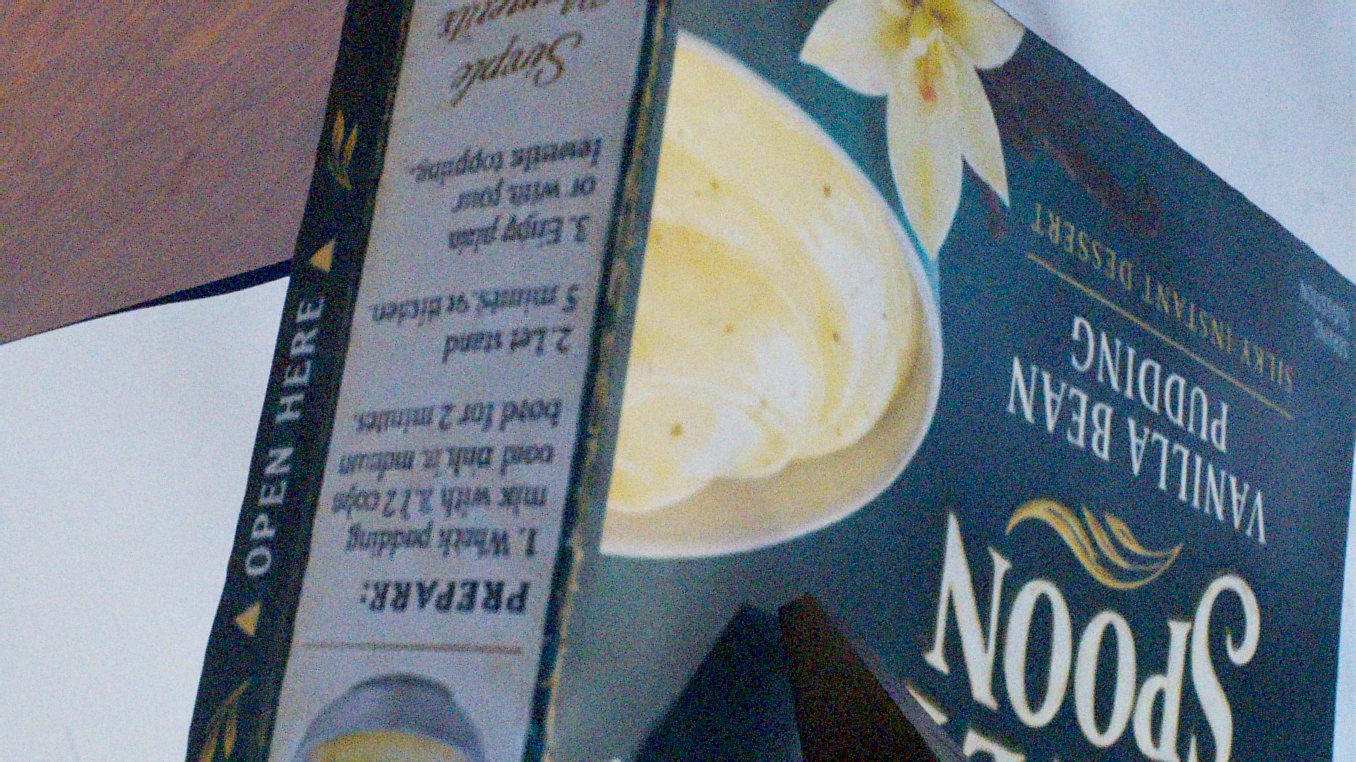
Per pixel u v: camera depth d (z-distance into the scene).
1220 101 0.920
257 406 0.897
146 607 0.821
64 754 0.799
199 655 0.828
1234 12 0.907
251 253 0.844
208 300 0.899
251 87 0.606
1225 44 0.912
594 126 0.140
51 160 0.595
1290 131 0.903
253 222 0.788
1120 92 0.936
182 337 0.875
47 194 0.628
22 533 0.806
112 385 0.839
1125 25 0.933
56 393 0.824
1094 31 0.937
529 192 0.141
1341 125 0.879
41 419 0.818
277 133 0.671
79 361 0.833
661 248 0.138
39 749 0.797
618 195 0.137
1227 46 0.912
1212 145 0.925
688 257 0.140
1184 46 0.924
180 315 0.880
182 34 0.532
